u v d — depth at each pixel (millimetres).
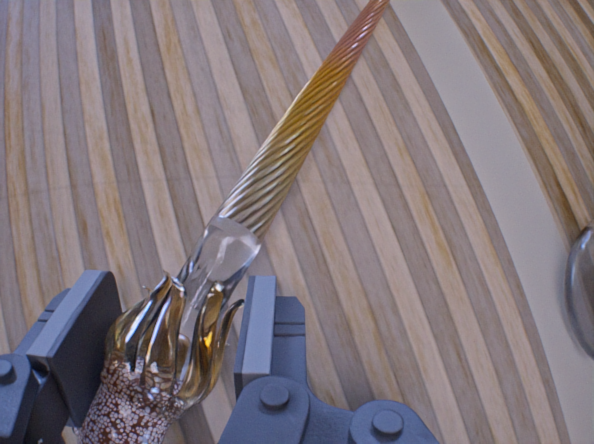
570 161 153
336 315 128
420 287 133
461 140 150
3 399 65
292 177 125
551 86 164
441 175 145
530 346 130
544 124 157
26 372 72
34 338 88
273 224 135
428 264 136
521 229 142
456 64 161
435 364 126
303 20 160
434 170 146
